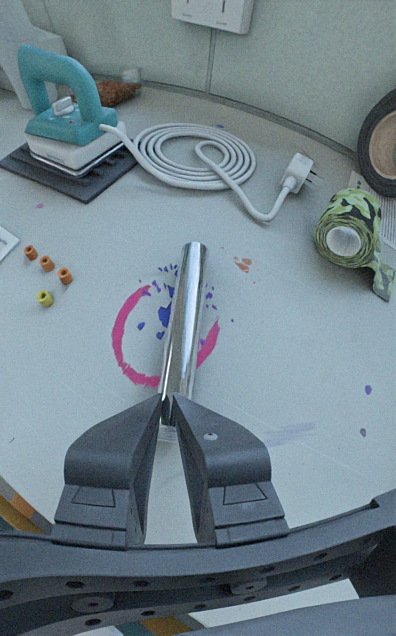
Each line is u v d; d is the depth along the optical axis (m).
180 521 0.128
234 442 0.072
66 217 0.214
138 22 0.295
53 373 0.157
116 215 0.218
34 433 0.140
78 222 0.212
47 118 0.195
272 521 0.052
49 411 0.147
